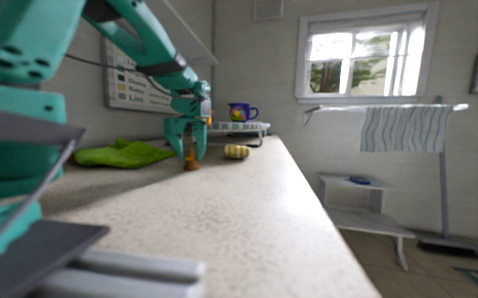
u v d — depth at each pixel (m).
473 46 0.976
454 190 1.074
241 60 1.280
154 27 0.151
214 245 0.103
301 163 1.267
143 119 0.653
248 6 1.225
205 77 1.224
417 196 1.123
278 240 0.109
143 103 0.636
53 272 0.065
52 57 0.089
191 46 0.668
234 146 0.351
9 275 0.061
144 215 0.136
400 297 0.696
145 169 0.267
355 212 1.033
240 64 1.285
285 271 0.086
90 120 0.462
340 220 0.943
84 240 0.079
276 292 0.075
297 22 1.166
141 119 0.643
